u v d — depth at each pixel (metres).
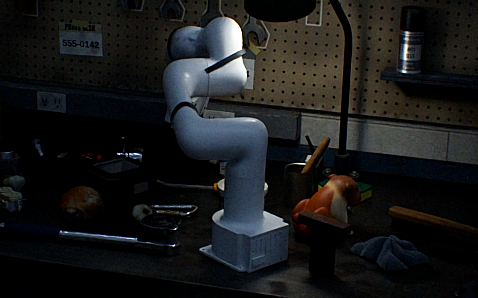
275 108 2.850
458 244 2.392
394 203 2.607
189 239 2.373
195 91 2.342
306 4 2.302
